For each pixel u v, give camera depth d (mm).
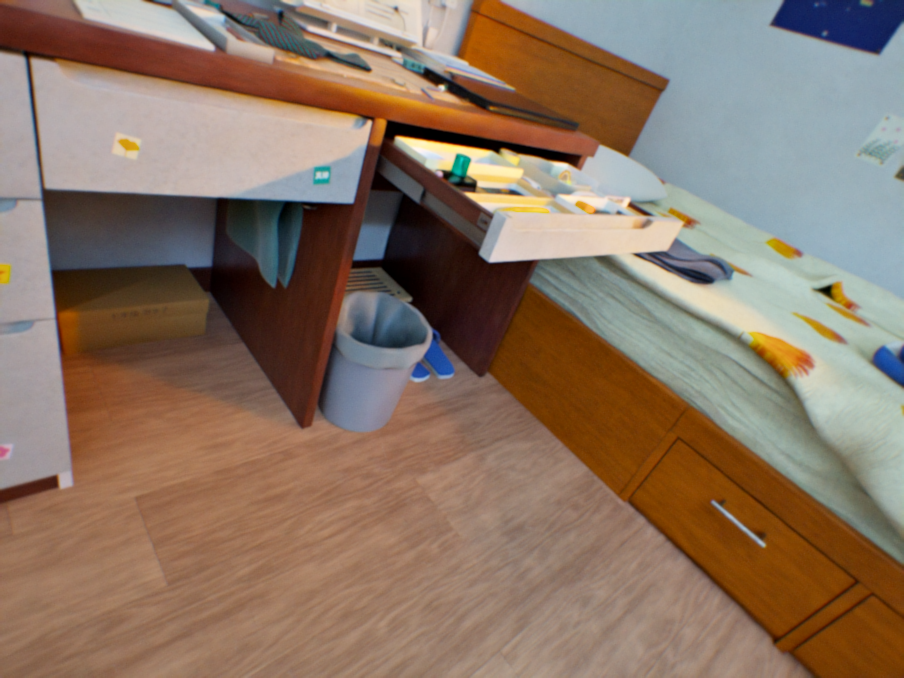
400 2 1196
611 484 1362
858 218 1860
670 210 1895
